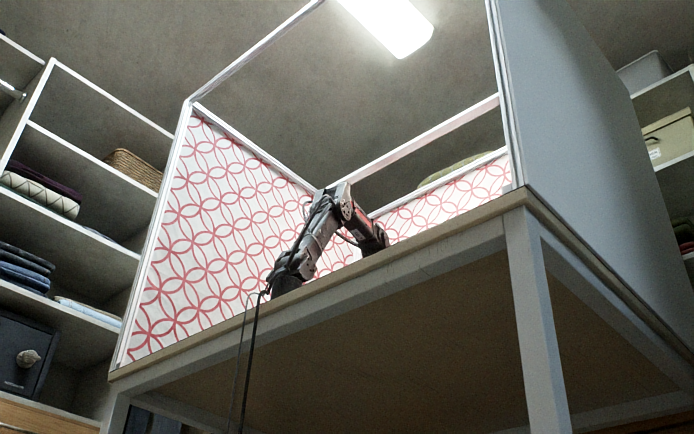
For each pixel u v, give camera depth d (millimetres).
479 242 954
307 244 1364
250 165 2225
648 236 1416
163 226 1829
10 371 1886
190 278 1833
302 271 1279
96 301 2565
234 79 2804
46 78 2316
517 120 1009
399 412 1608
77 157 2317
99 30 2623
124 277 2410
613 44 2584
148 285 1714
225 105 2928
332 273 1139
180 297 1780
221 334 1302
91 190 2466
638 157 1690
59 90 2479
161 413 1574
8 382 1870
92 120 2602
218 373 1458
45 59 2754
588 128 1367
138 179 2528
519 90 1077
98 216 2599
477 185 2243
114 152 2524
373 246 1747
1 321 1922
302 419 1673
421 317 1214
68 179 2419
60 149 2287
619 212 1293
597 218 1147
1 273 1991
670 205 2329
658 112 2453
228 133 2190
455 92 2815
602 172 1312
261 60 2715
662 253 1461
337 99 2874
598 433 1665
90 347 2232
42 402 2278
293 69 2747
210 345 1313
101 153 2758
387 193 3386
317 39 2619
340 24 2557
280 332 1206
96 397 2216
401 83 2786
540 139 1062
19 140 2257
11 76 2431
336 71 2747
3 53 2345
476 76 2740
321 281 1149
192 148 2039
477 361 1357
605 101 1633
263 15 2537
